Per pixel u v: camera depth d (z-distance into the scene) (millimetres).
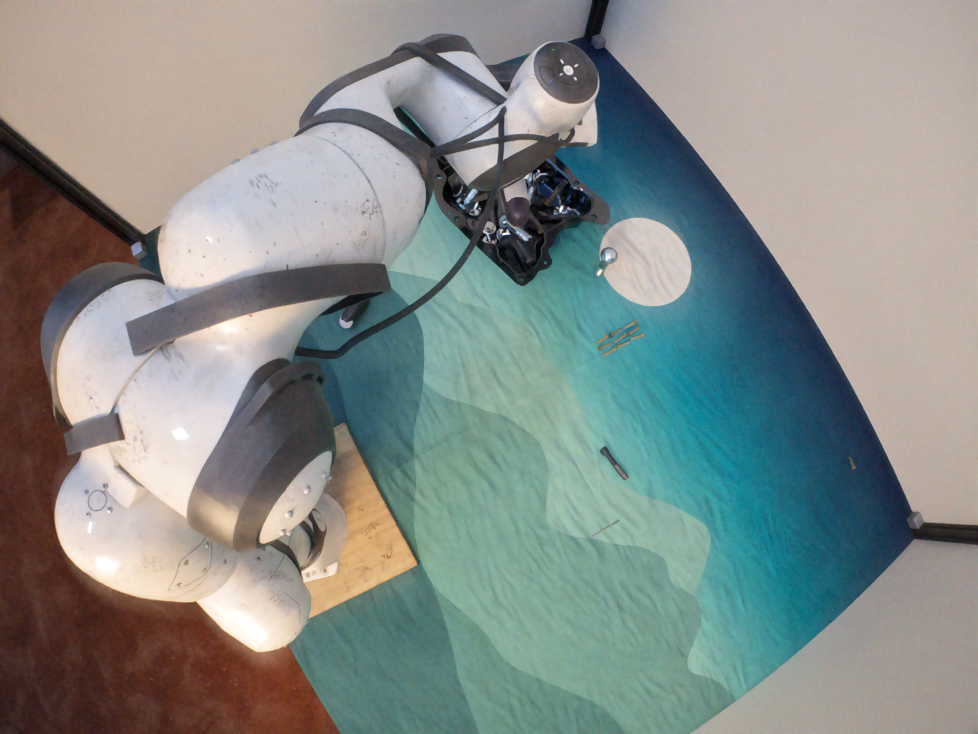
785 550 824
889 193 623
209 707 1340
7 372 1597
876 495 849
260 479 216
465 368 896
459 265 386
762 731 633
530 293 933
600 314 926
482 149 443
